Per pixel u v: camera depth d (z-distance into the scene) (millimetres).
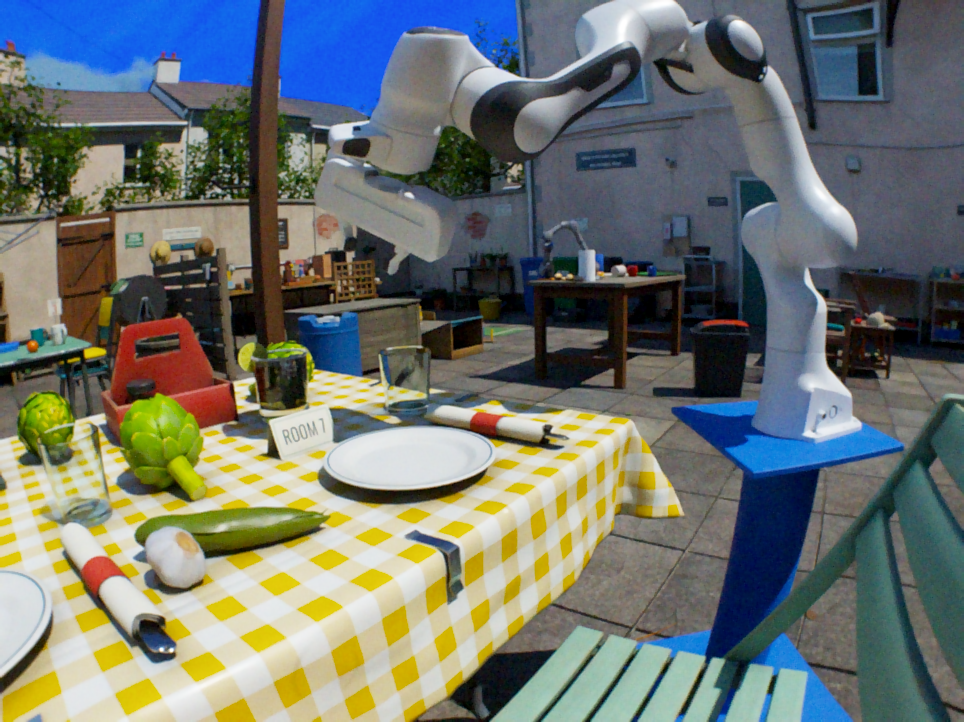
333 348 2996
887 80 4897
